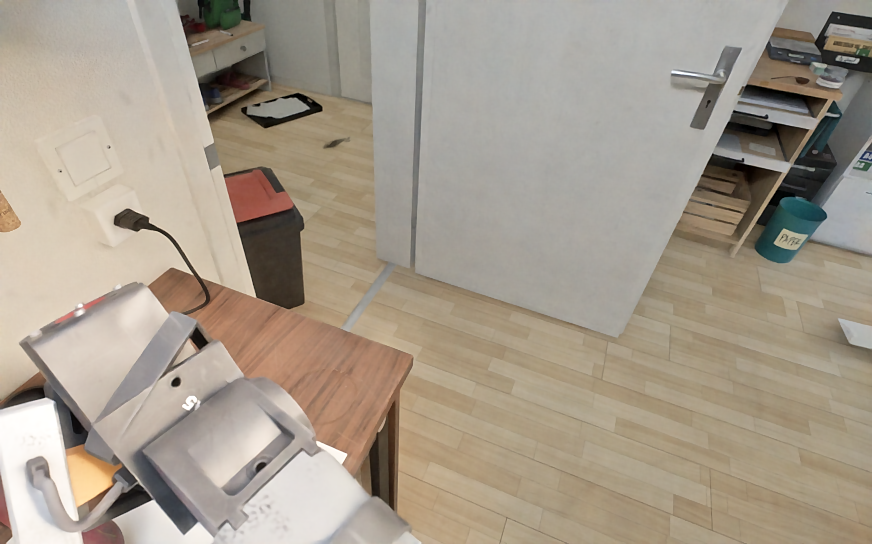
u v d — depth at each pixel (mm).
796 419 1701
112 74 646
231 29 3080
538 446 1561
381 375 684
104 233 673
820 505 1475
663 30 1231
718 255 2384
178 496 231
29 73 555
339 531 180
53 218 629
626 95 1359
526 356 1834
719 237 2341
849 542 1399
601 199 1583
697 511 1438
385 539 180
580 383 1757
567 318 1958
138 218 678
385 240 2111
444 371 1758
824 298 2194
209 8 2954
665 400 1725
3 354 621
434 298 2034
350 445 603
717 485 1502
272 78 3615
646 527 1394
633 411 1683
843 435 1665
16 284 610
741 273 2290
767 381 1819
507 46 1398
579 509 1420
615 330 1902
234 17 3062
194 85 761
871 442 1651
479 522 1375
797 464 1572
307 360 695
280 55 3482
